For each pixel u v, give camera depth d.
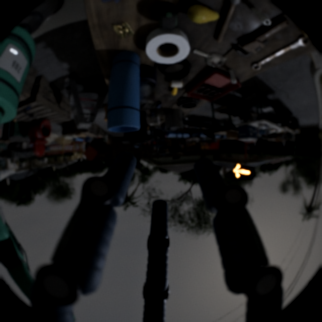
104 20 0.149
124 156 0.073
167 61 0.352
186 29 0.214
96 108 1.462
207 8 0.097
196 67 0.434
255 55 0.236
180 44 0.255
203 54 0.330
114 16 0.144
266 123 1.364
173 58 0.332
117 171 0.060
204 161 0.076
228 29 0.167
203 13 0.111
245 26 0.120
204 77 0.489
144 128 0.639
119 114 0.338
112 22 0.166
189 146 9.564
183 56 0.317
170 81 0.582
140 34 0.241
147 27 0.211
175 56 0.320
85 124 1.491
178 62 0.384
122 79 0.327
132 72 0.339
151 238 0.080
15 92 0.126
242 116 2.390
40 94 0.896
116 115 0.338
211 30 0.196
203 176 0.067
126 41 0.267
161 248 0.069
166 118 1.124
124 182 0.059
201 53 0.325
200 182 0.067
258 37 0.129
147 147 9.255
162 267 0.057
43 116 1.352
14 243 0.094
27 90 0.617
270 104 1.710
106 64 0.381
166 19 0.144
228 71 0.415
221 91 0.602
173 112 1.080
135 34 0.239
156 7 0.128
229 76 0.434
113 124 0.343
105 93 1.530
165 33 0.212
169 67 0.450
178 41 0.242
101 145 8.436
